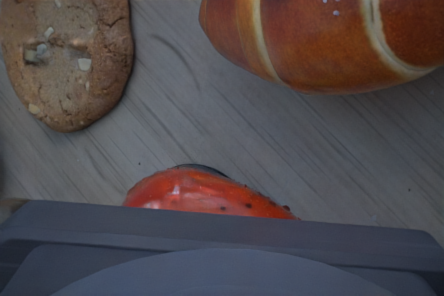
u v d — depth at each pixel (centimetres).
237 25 31.4
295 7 28.6
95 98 40.2
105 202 42.3
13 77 43.5
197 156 38.5
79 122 41.4
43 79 42.4
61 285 14.7
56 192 44.4
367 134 33.3
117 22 39.1
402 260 17.1
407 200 32.6
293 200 35.7
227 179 25.3
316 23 28.4
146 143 40.2
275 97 35.6
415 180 32.3
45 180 44.7
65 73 41.5
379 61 28.2
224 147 37.5
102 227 17.5
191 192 23.8
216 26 32.6
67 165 43.6
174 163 39.3
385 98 32.6
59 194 44.2
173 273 10.4
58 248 16.7
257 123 36.3
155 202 23.4
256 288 9.3
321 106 34.3
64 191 44.0
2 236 17.0
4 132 46.2
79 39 40.5
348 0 27.6
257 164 36.6
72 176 43.5
